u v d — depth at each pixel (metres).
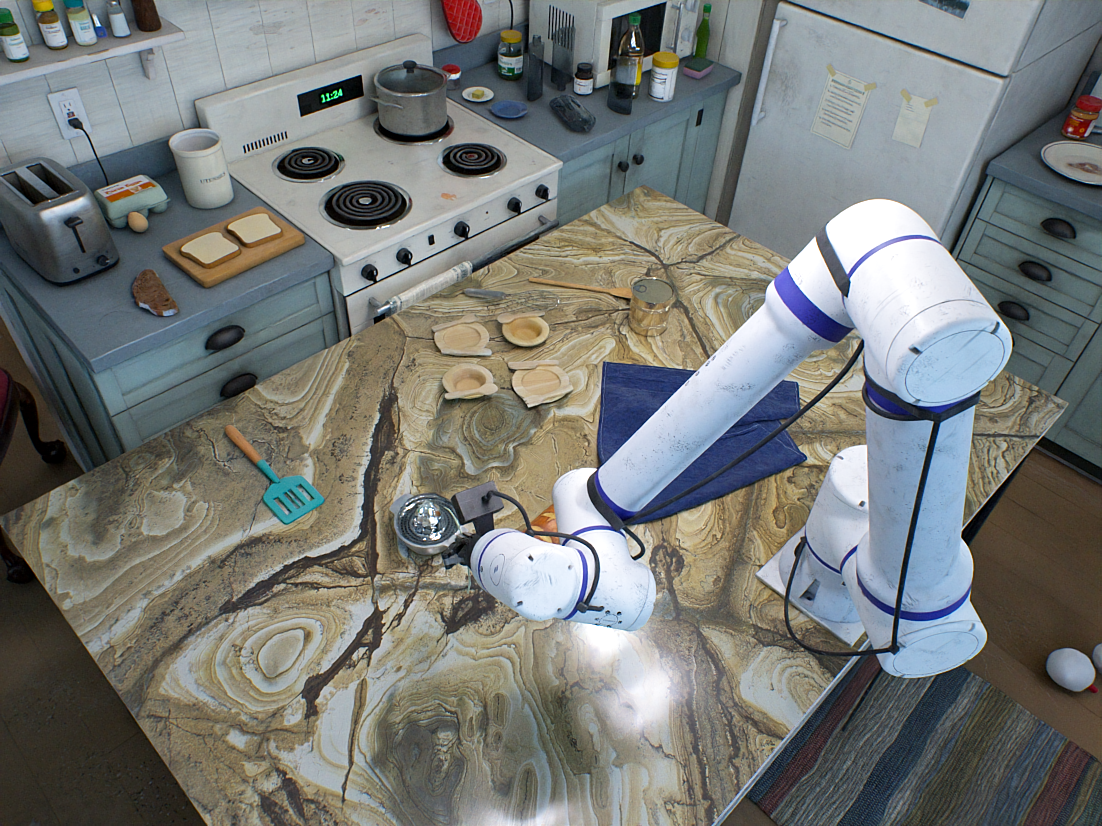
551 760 1.370
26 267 2.025
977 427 1.949
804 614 1.581
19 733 2.173
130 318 1.912
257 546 1.636
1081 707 2.345
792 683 1.482
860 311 0.936
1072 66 2.724
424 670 1.470
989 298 2.839
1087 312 2.630
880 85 2.596
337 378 1.974
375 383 1.967
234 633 1.505
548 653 1.502
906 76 2.529
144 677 1.441
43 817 2.036
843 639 1.536
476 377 1.976
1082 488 2.908
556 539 1.635
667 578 1.623
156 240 2.126
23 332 2.297
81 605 1.532
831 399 1.994
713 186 3.300
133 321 1.905
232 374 2.157
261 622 1.522
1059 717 2.322
